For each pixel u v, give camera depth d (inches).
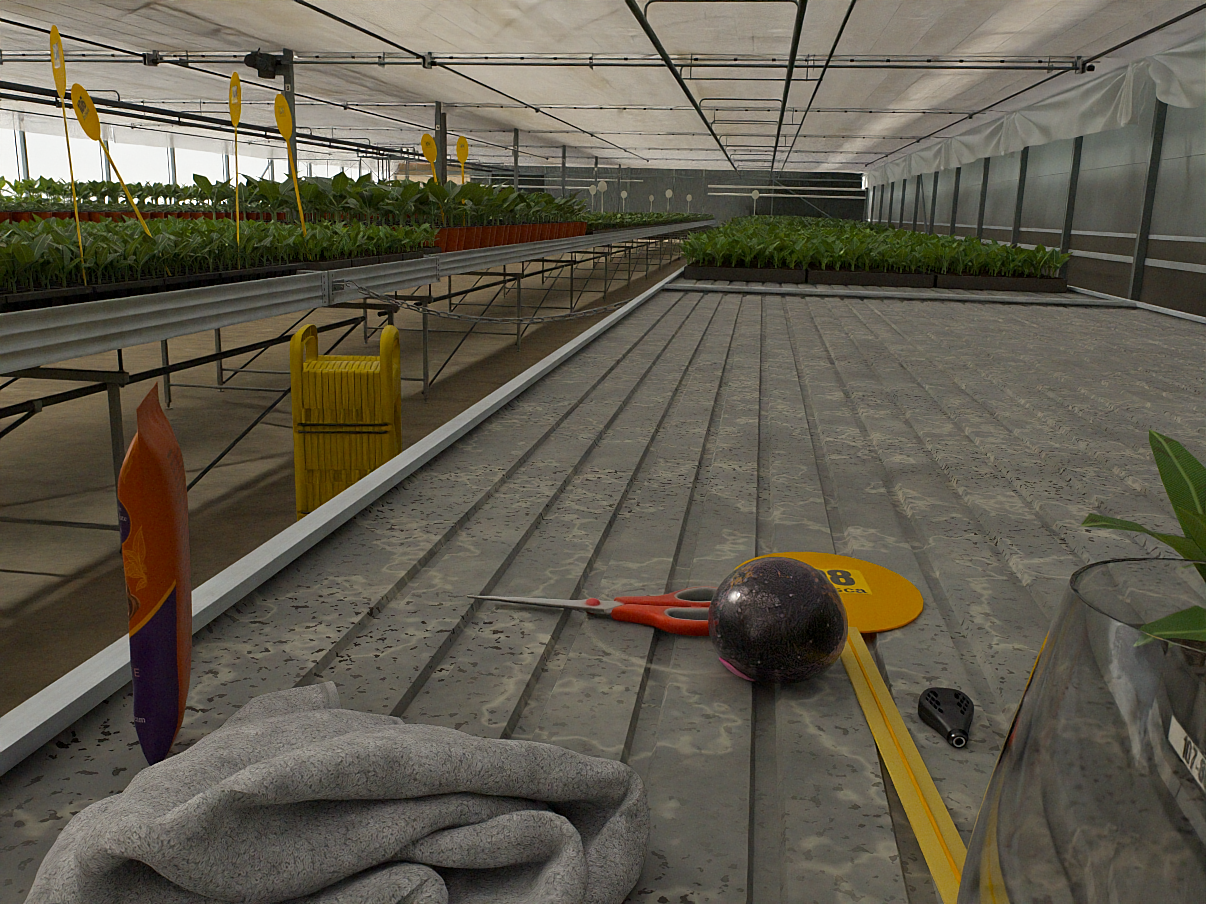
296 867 14.86
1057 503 42.92
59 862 15.19
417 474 44.24
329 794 15.39
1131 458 51.53
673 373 74.53
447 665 26.89
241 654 26.56
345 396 105.20
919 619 30.11
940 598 32.59
